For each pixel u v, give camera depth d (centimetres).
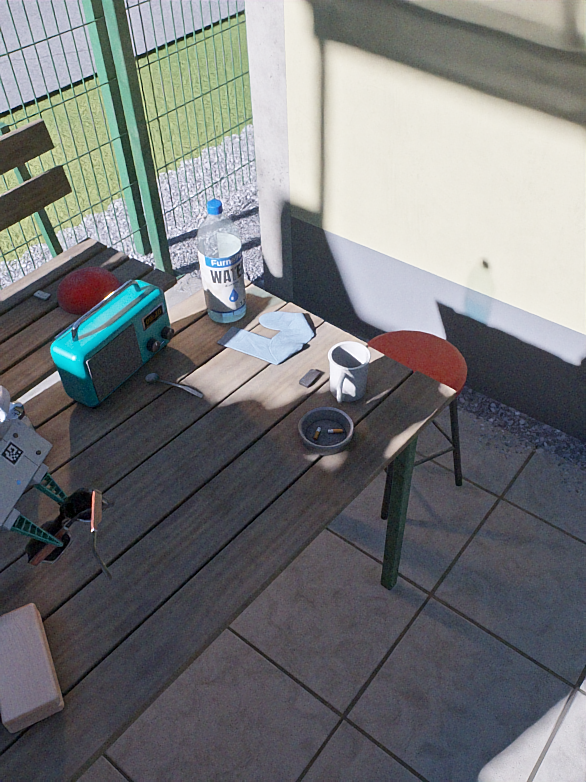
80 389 139.5
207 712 175.8
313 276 268.6
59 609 114.8
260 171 254.0
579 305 204.4
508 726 172.1
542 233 198.5
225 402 145.7
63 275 230.3
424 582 198.9
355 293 259.5
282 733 172.0
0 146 210.8
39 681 102.6
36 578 118.6
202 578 117.9
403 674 181.2
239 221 329.5
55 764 98.8
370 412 144.3
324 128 225.0
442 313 238.7
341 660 184.0
